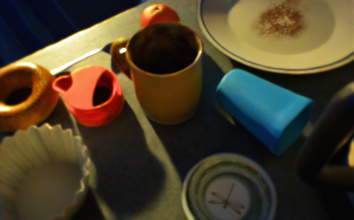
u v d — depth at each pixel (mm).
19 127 414
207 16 511
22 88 476
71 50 513
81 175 392
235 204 355
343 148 376
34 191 384
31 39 1867
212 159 373
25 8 2028
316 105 430
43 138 377
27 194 382
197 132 418
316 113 423
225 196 360
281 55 473
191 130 420
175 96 373
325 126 234
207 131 418
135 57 394
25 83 453
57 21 1941
